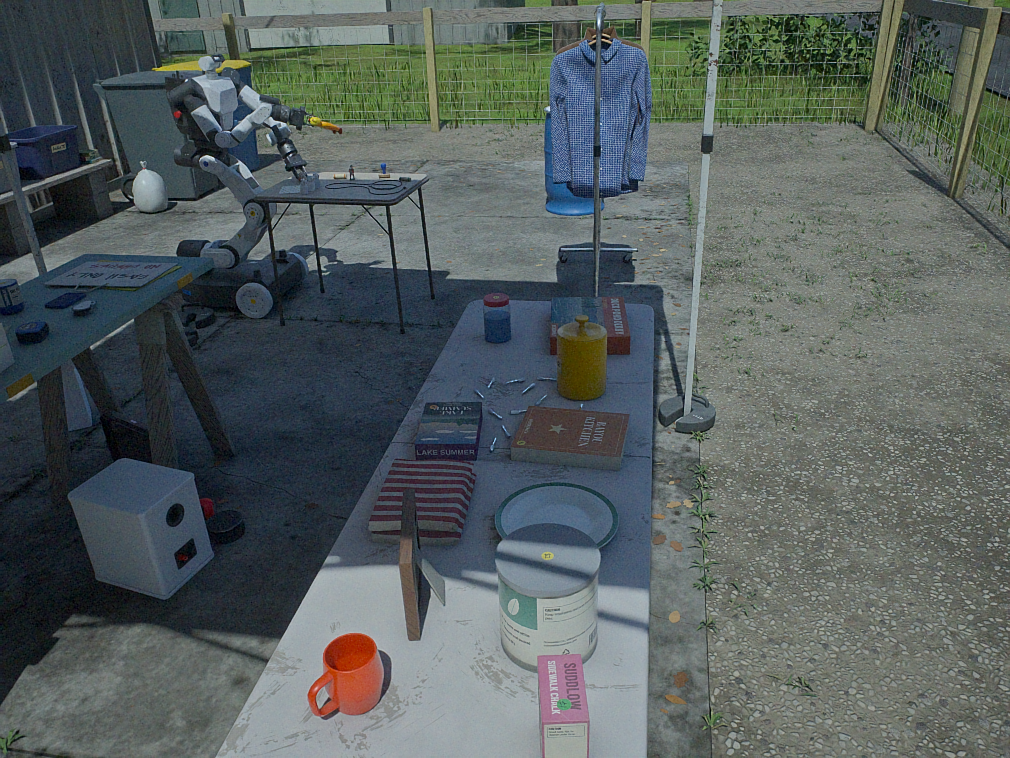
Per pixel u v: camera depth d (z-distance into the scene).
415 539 1.356
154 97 6.579
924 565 2.530
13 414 3.642
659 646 2.269
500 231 5.879
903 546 2.614
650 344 2.301
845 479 2.958
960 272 4.798
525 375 2.154
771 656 2.225
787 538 2.671
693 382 3.626
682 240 5.533
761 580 2.497
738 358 3.881
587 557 1.231
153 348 2.761
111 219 6.577
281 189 4.204
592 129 4.032
